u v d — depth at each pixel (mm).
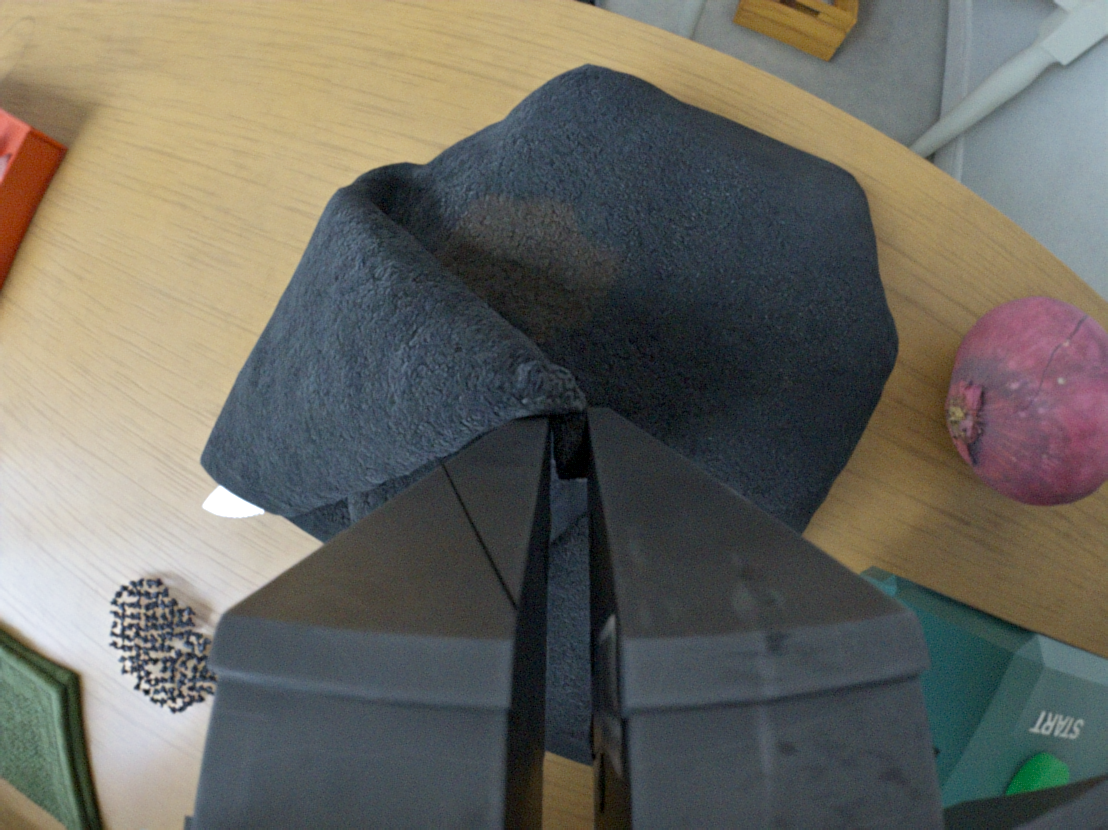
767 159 155
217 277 179
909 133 1106
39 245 180
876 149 182
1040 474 123
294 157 181
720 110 182
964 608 114
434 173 161
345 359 129
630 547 53
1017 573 175
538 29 183
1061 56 558
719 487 69
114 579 175
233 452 155
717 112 182
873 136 182
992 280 180
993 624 100
